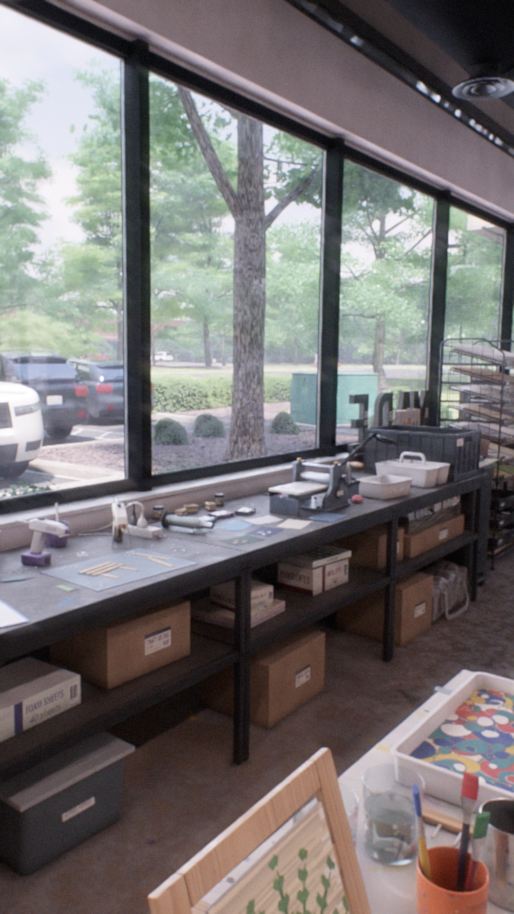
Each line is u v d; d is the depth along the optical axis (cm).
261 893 71.4
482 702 154.9
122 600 220.5
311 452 456.3
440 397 591.9
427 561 404.7
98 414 1669.1
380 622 400.3
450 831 117.5
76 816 228.8
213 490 364.0
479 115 598.7
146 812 248.6
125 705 228.5
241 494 382.6
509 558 576.1
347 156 459.6
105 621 216.9
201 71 347.0
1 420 904.6
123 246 324.9
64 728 214.1
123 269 326.2
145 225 320.3
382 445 455.4
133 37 312.6
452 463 430.5
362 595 346.4
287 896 74.2
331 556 345.2
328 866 80.4
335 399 461.2
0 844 222.7
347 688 343.8
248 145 917.0
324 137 435.7
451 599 447.4
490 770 129.3
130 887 213.7
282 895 73.7
